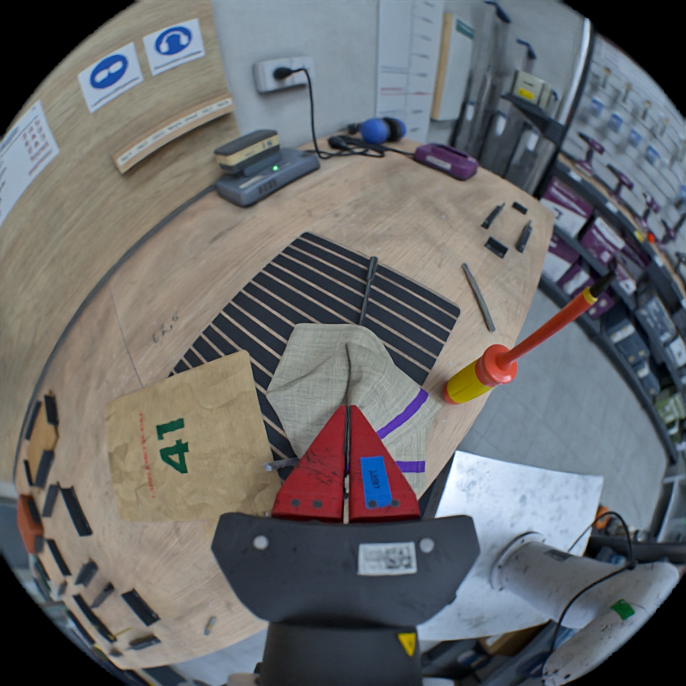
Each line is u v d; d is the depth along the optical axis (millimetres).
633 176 422
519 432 1013
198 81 195
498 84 650
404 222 358
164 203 354
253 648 488
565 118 226
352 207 376
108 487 185
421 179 426
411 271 313
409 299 291
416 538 69
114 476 192
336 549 67
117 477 192
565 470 889
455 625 176
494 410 1071
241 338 273
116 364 263
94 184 190
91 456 199
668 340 579
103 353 271
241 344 270
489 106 849
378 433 206
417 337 270
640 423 896
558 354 1183
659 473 625
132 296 316
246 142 318
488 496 278
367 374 196
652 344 891
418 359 259
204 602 136
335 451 129
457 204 388
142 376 256
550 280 1269
